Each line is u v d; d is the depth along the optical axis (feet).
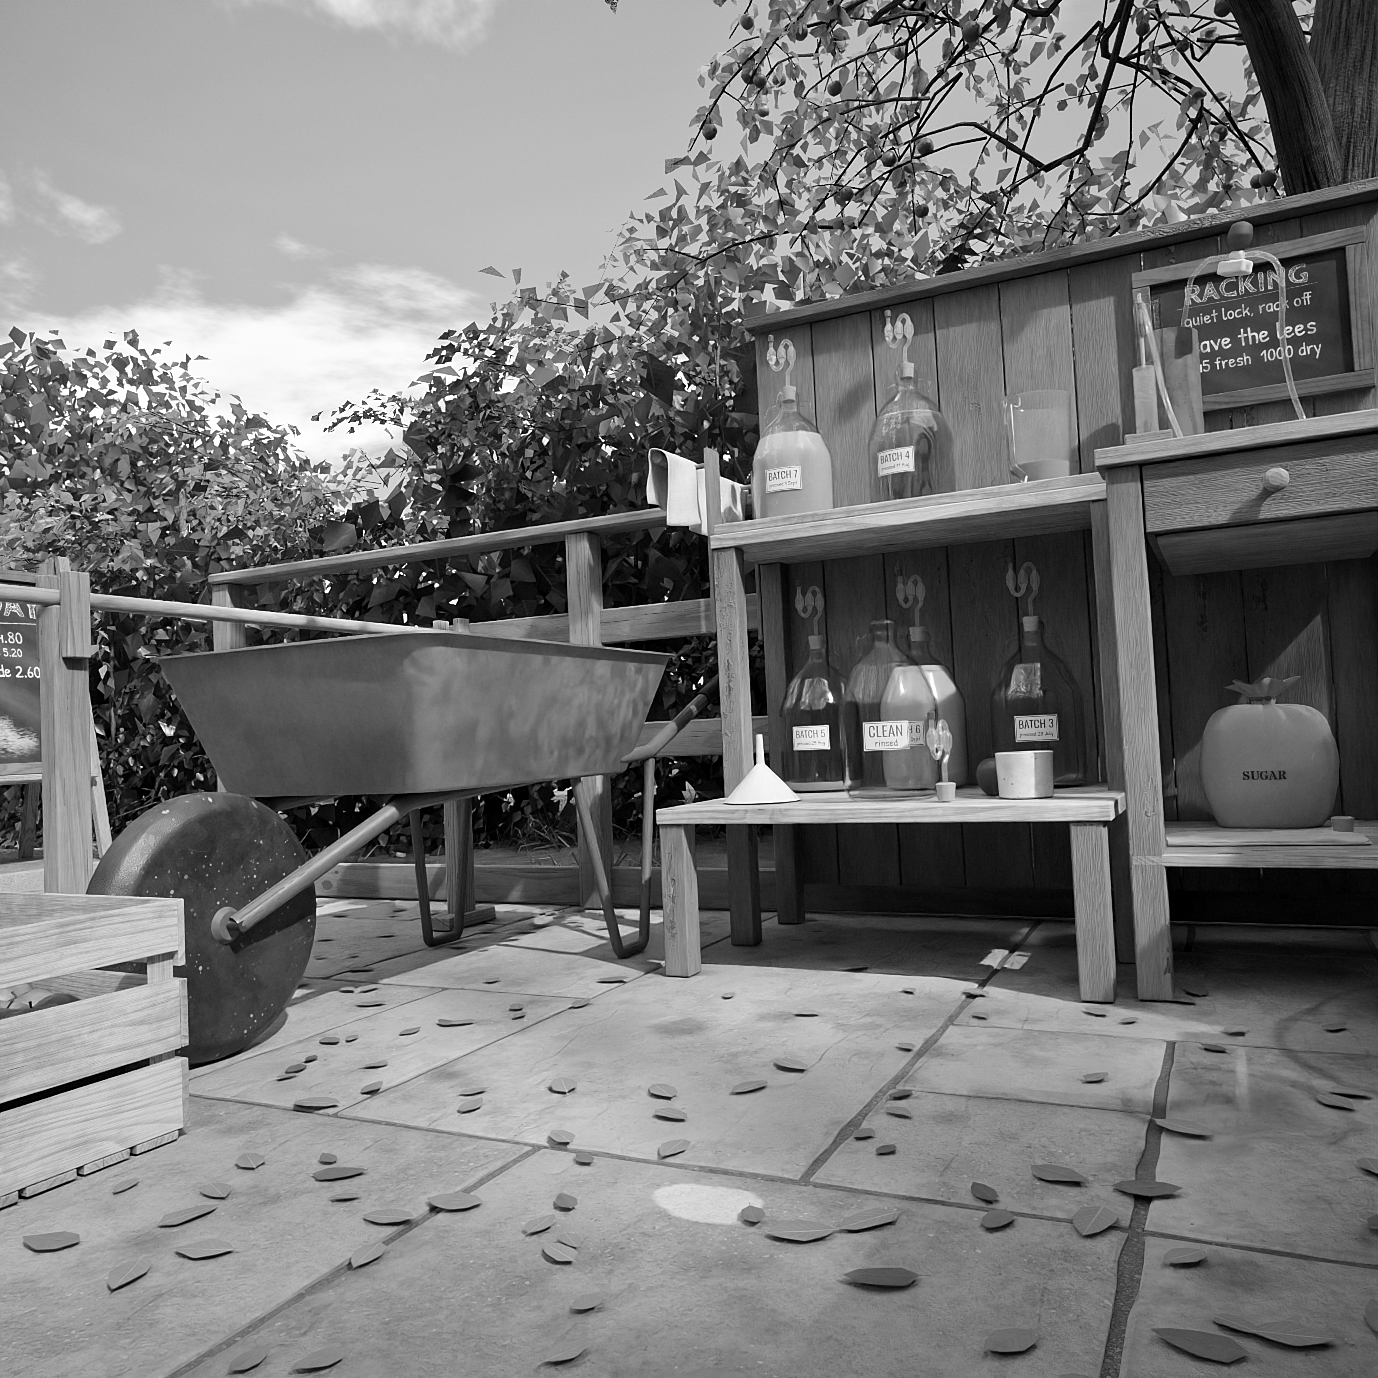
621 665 6.958
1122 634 5.533
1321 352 6.769
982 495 6.695
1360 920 6.965
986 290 7.700
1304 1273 2.766
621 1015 5.661
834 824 8.115
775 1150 3.739
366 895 10.534
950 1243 3.008
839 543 7.486
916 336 7.914
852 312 8.120
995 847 7.604
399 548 10.173
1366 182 6.593
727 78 13.888
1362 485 5.090
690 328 55.394
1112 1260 2.874
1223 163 15.266
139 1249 3.201
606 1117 4.152
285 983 5.440
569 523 9.366
